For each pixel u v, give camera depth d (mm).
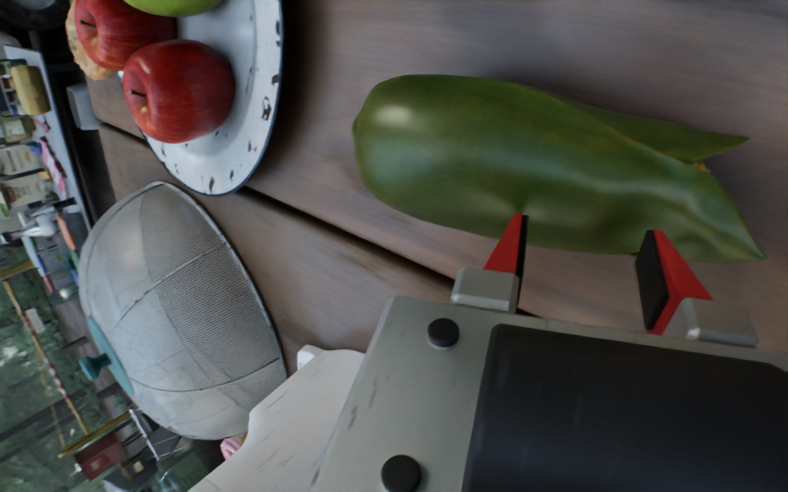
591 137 121
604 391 51
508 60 175
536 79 171
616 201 123
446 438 62
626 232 133
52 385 16654
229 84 288
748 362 54
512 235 114
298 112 268
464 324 79
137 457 6994
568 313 204
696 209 118
